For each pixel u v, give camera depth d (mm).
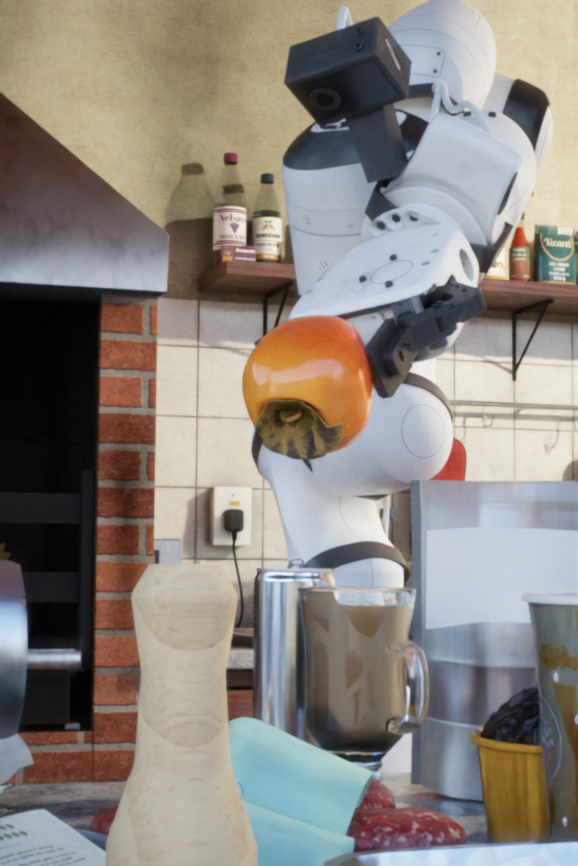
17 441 2966
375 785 844
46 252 2481
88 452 2581
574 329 3491
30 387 3008
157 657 479
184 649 477
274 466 1473
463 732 1042
